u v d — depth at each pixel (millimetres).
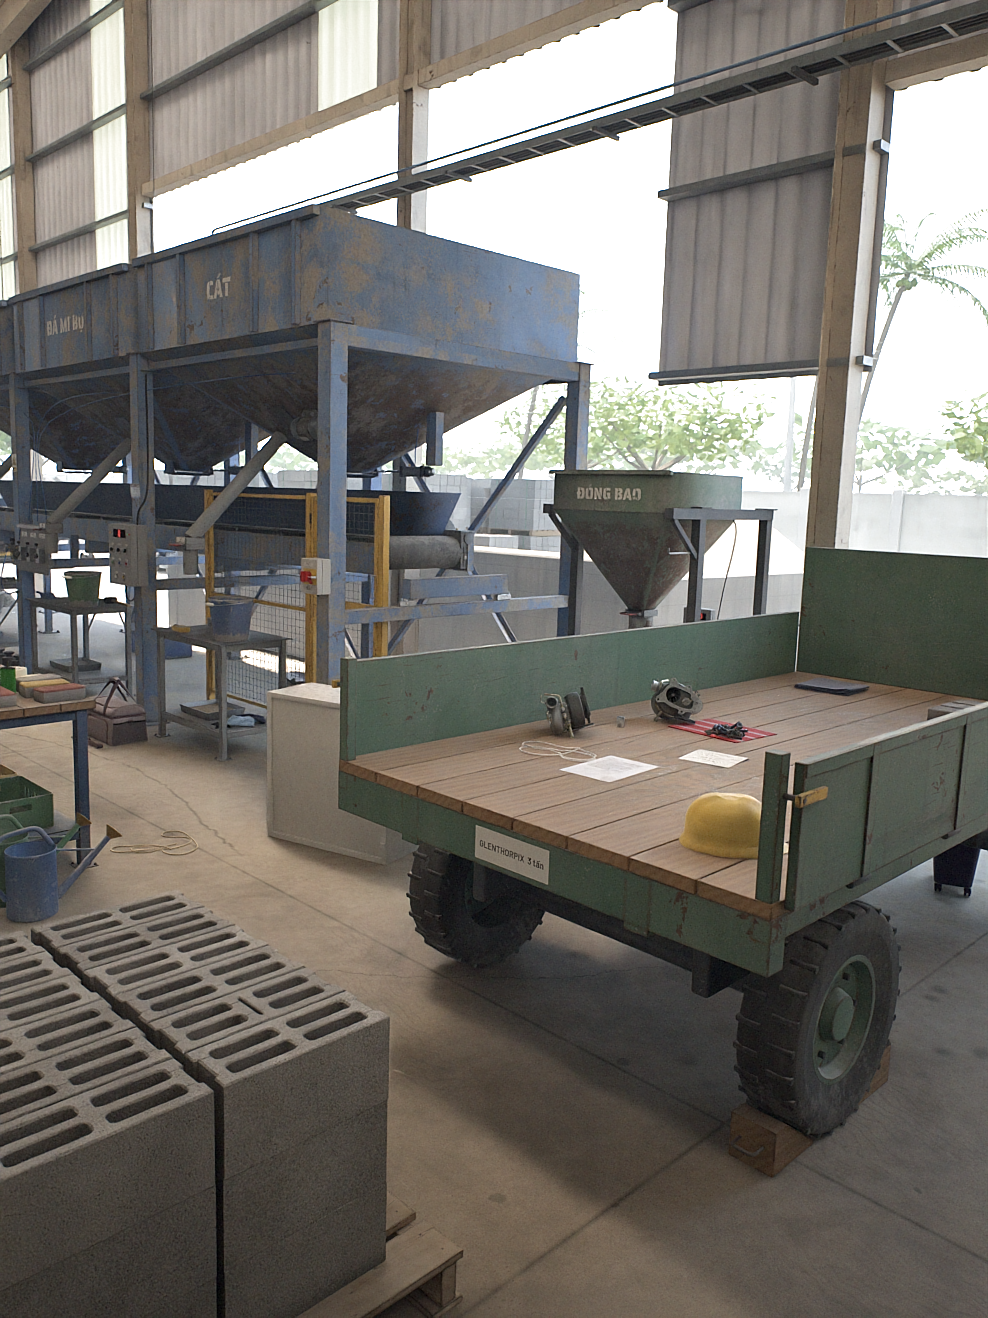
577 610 6552
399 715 3765
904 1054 3398
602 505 6002
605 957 4050
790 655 5726
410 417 7005
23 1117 1773
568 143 7362
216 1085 1905
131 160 12328
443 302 6395
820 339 6491
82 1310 1741
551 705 4038
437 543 6970
